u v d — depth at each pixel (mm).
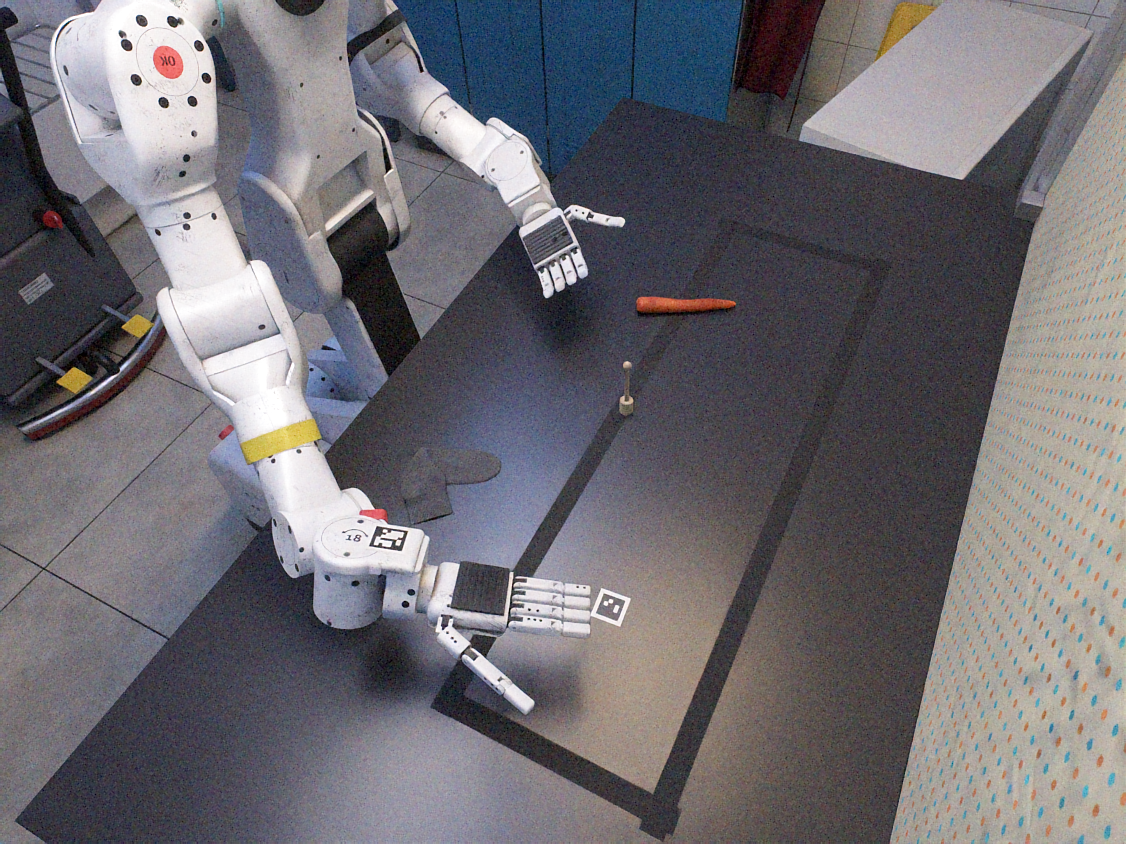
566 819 861
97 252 2159
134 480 2111
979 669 759
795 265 1392
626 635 985
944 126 1701
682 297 1349
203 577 1930
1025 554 753
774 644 974
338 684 956
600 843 846
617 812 864
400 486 1125
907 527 1070
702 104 2283
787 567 1037
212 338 888
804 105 2677
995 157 1751
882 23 2384
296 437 891
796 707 928
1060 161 1388
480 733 917
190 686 959
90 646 1831
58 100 2286
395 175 1247
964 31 1940
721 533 1070
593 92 2424
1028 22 1957
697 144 1620
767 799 869
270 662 975
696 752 900
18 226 1961
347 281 1273
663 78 2280
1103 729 481
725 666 959
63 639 1843
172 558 1964
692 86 2257
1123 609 514
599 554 1054
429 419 1200
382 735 919
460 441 1174
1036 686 606
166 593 1907
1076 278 974
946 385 1219
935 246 1414
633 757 898
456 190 2847
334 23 998
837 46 2490
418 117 1309
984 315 1307
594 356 1271
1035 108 1825
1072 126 1348
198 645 990
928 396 1206
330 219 1190
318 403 1644
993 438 1084
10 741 1707
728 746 903
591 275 1388
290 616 1011
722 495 1107
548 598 866
